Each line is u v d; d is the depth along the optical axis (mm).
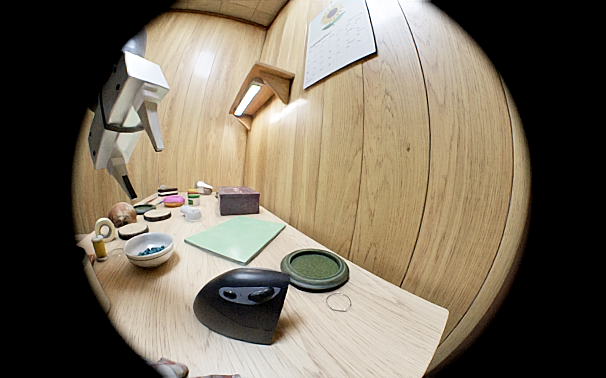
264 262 262
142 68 65
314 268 242
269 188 694
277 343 107
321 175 401
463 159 141
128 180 104
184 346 73
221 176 1023
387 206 252
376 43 220
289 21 565
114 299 72
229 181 1062
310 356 94
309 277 204
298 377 71
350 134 316
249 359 83
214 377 52
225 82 891
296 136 499
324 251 288
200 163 922
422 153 195
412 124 202
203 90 818
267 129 724
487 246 106
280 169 598
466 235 136
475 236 124
